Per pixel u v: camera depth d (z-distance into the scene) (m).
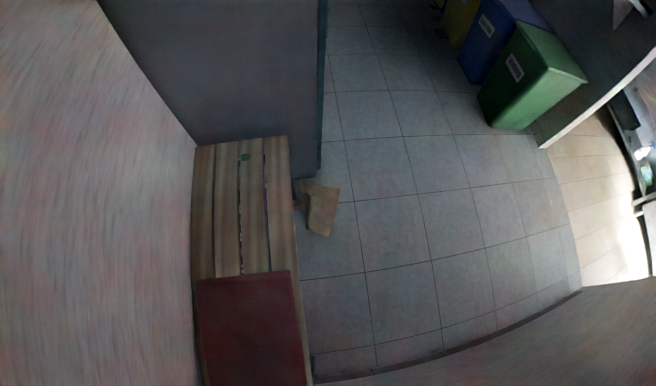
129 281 0.392
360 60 1.523
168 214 0.593
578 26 0.798
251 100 0.656
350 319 1.036
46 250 0.207
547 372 0.468
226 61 0.510
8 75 0.126
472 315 1.044
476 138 1.370
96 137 0.333
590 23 0.706
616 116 1.390
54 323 0.190
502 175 1.299
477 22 1.233
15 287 0.140
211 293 0.627
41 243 0.200
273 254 0.679
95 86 0.318
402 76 1.494
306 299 1.058
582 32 0.787
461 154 1.326
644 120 1.249
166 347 0.459
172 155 0.638
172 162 0.637
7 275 0.131
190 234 0.684
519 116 1.248
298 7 0.412
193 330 0.611
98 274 0.310
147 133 0.510
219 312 0.614
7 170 0.147
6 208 0.144
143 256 0.457
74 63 0.254
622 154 1.493
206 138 0.787
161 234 0.546
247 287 0.639
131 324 0.365
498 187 1.272
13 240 0.151
